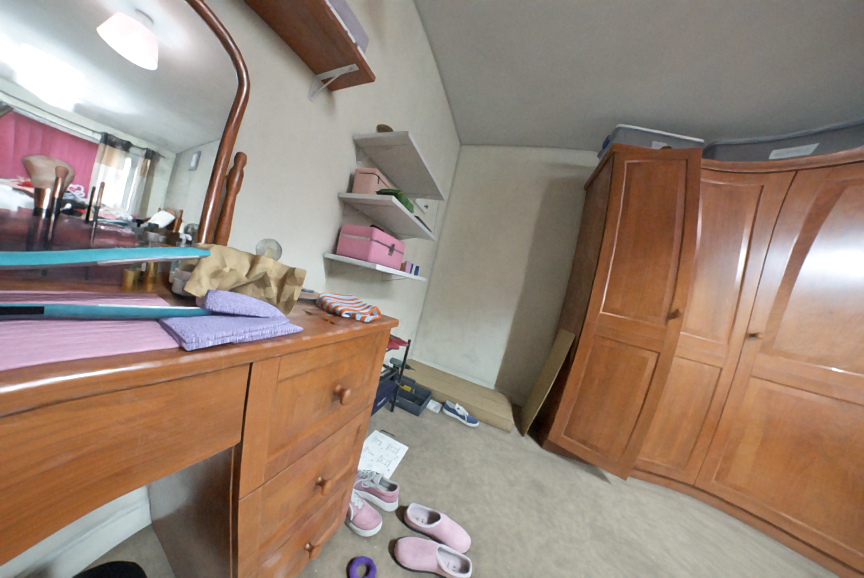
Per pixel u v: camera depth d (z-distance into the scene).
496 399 1.726
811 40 0.718
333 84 0.702
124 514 0.413
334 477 0.513
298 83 0.631
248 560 0.286
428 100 1.410
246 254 0.431
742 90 0.836
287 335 0.296
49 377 0.100
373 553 0.589
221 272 0.320
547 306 1.856
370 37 0.821
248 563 0.287
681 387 0.995
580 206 1.780
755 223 0.862
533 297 1.907
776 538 0.811
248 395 0.254
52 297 0.176
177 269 0.327
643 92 1.036
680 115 1.045
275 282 0.416
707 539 0.716
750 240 0.870
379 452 1.044
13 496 0.102
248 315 0.278
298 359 0.319
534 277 1.913
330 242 0.944
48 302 0.164
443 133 1.772
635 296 1.082
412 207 0.980
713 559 0.656
